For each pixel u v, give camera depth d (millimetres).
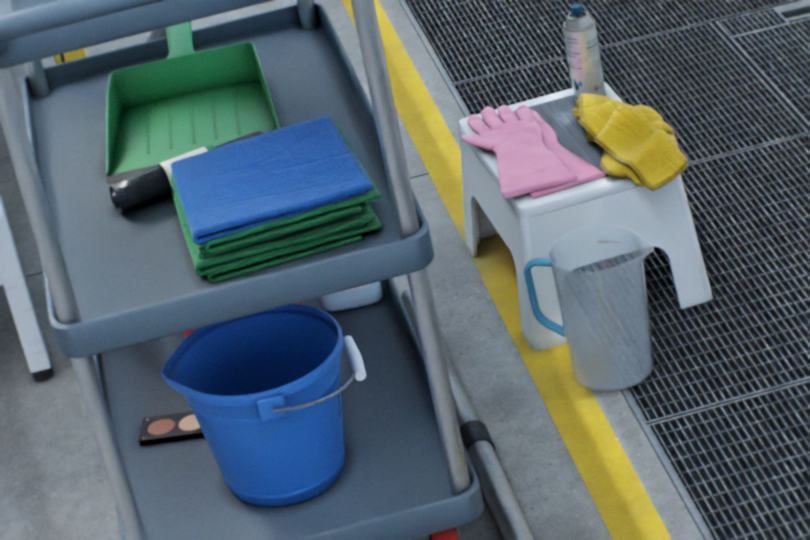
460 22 4361
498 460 2969
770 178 3565
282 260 2493
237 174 2561
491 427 3082
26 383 3410
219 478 2783
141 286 2507
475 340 3291
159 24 2253
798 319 3184
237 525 2687
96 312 2472
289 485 2682
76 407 3322
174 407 2950
